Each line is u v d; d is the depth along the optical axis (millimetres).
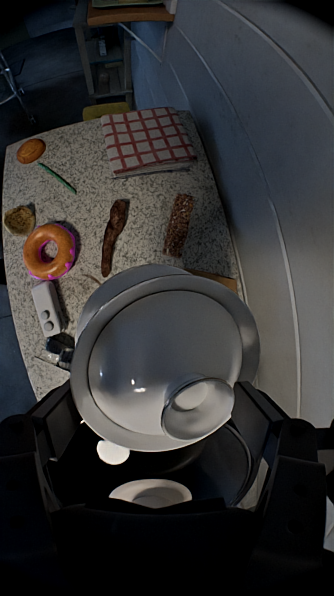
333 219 155
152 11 184
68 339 324
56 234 284
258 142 222
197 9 136
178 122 298
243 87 190
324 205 160
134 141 292
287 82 123
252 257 336
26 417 50
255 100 185
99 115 643
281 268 264
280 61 110
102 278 330
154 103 653
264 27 87
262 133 206
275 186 226
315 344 217
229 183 340
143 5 172
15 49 931
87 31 762
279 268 268
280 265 264
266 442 56
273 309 304
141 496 154
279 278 273
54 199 316
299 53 83
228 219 389
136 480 158
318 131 127
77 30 406
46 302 287
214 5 104
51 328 282
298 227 210
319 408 210
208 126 334
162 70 435
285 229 234
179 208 326
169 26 250
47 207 315
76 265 324
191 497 165
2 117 1026
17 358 1113
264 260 302
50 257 318
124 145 289
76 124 315
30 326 315
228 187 348
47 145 309
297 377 260
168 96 478
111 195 329
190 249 348
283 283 266
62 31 1007
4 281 695
